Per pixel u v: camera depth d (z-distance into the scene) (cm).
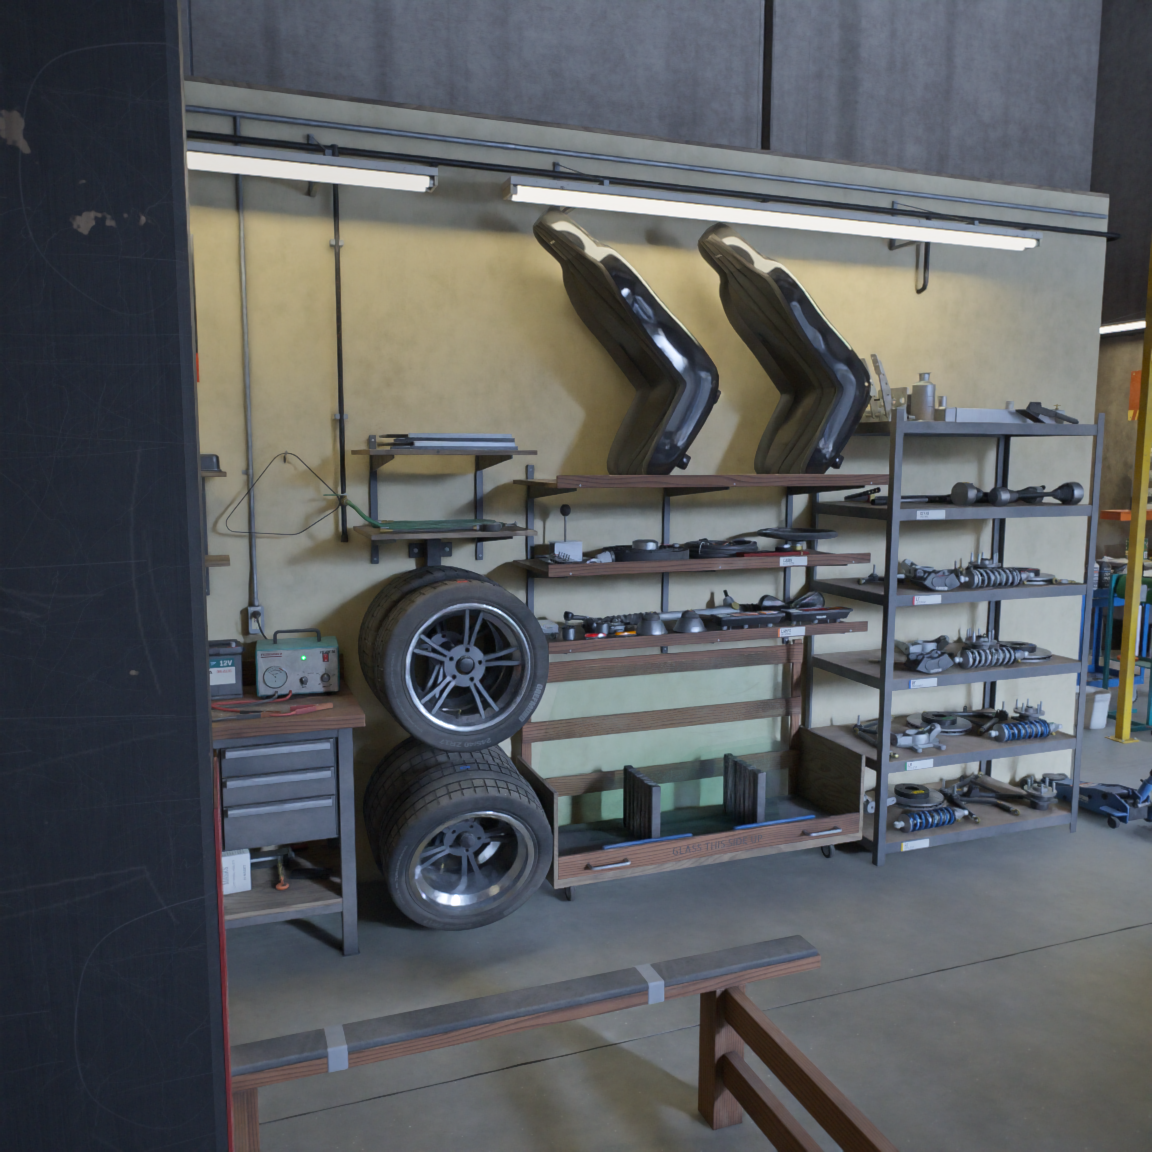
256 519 375.9
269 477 375.8
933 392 423.3
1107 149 924.0
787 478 386.2
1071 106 923.8
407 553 398.0
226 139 351.5
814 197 444.8
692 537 443.0
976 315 484.2
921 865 427.1
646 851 390.4
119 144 47.2
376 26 698.6
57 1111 51.4
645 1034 301.7
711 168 422.9
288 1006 316.4
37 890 49.8
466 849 366.7
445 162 379.3
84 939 50.9
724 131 802.4
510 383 404.9
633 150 411.9
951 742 451.6
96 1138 52.3
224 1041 56.1
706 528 445.0
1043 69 907.5
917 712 500.2
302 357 374.9
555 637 391.3
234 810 326.3
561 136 400.4
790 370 433.1
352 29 693.2
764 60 807.0
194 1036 53.5
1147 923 374.6
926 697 501.1
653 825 398.8
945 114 875.6
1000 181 480.0
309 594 386.2
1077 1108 268.0
